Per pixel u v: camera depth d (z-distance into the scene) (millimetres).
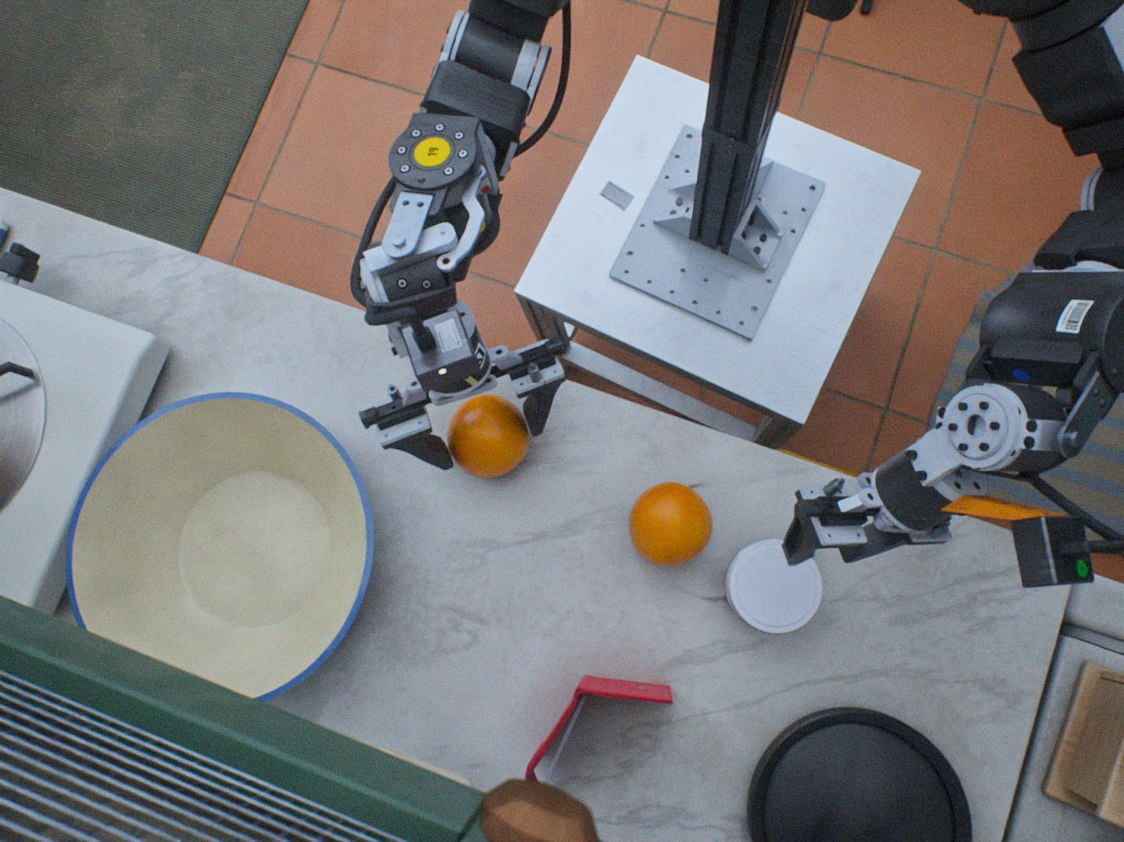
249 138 1878
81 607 765
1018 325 605
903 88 1789
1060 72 587
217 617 826
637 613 810
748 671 794
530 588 821
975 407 570
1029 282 626
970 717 774
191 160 1875
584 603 815
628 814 781
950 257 1722
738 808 775
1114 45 560
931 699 779
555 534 828
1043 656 778
